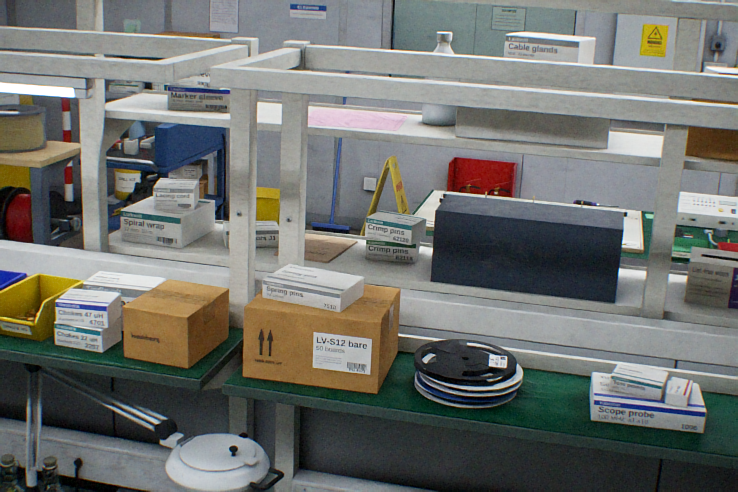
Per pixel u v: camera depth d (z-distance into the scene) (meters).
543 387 1.740
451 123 2.061
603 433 1.578
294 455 2.011
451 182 6.792
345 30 6.807
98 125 2.059
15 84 1.541
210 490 1.730
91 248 2.132
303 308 1.696
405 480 2.034
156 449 2.100
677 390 1.605
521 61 1.694
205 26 7.040
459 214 1.971
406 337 1.863
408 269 2.094
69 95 1.530
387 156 6.981
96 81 2.029
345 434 2.038
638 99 1.324
